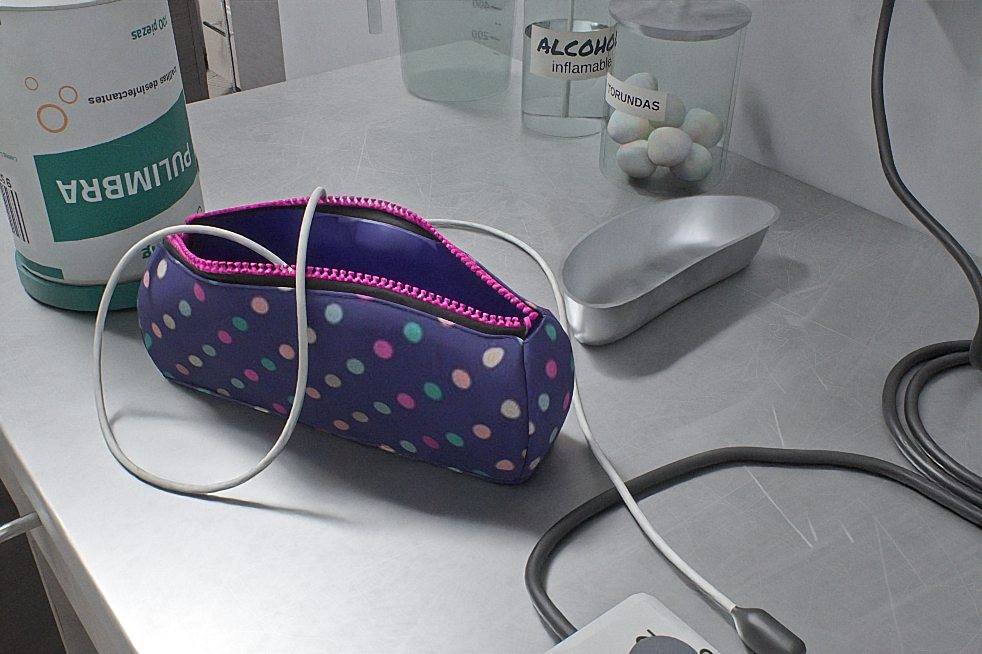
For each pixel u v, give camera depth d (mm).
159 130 535
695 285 576
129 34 501
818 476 459
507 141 773
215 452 467
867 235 654
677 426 488
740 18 645
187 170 566
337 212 484
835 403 505
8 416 487
